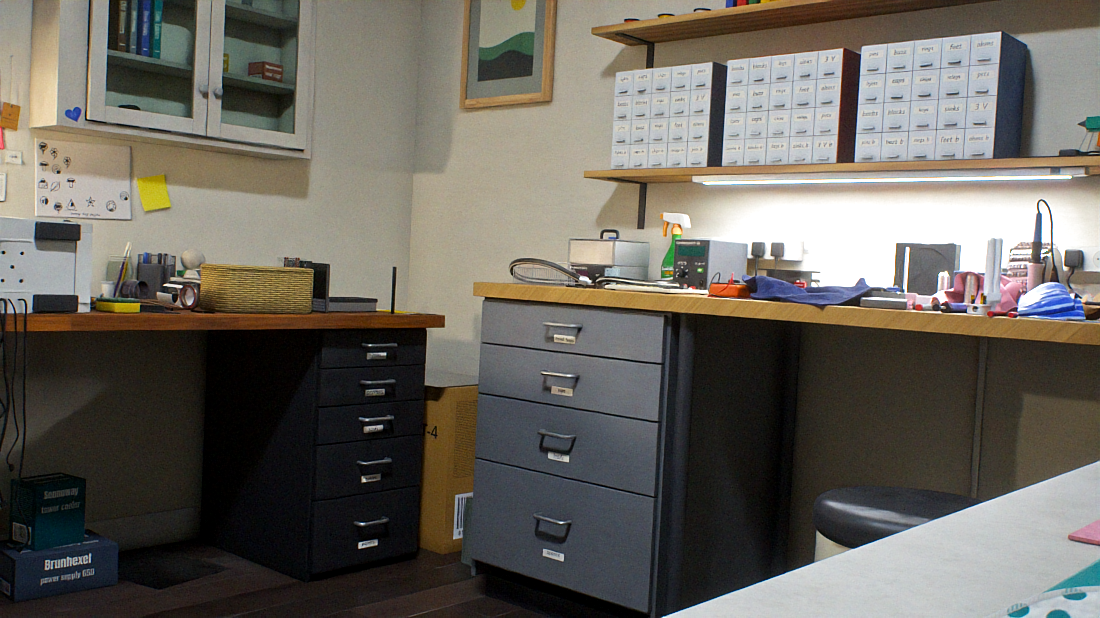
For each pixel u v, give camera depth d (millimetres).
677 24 2962
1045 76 2479
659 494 2502
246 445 3166
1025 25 2509
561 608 2755
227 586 2899
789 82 2717
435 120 3870
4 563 2729
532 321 2749
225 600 2782
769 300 2362
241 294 2752
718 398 2654
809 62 2680
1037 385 2488
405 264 3948
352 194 3747
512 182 3613
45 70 2843
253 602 2777
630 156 3053
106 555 2839
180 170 3258
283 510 3039
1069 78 2445
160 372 3252
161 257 3164
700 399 2594
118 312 2490
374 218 3827
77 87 2833
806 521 2880
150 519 3244
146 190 3179
